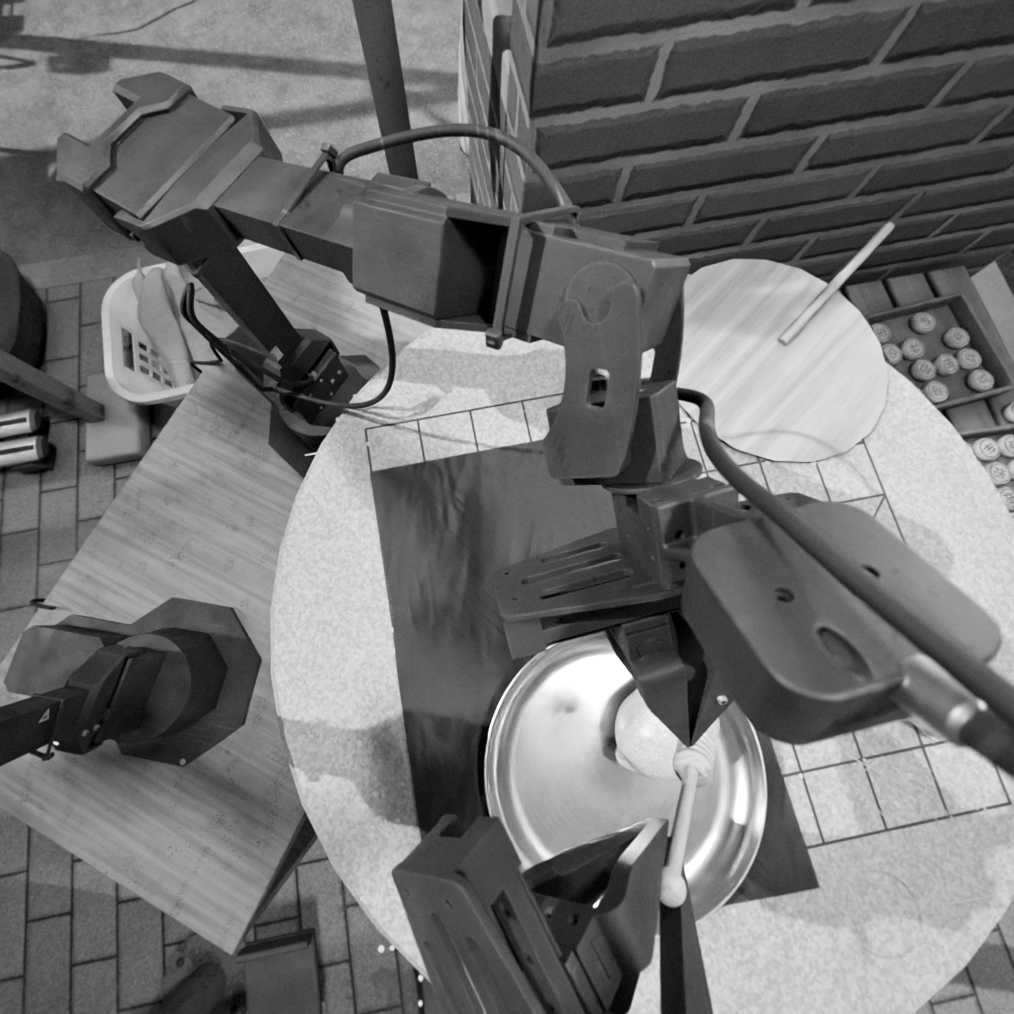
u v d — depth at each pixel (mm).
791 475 503
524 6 436
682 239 706
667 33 433
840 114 550
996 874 415
